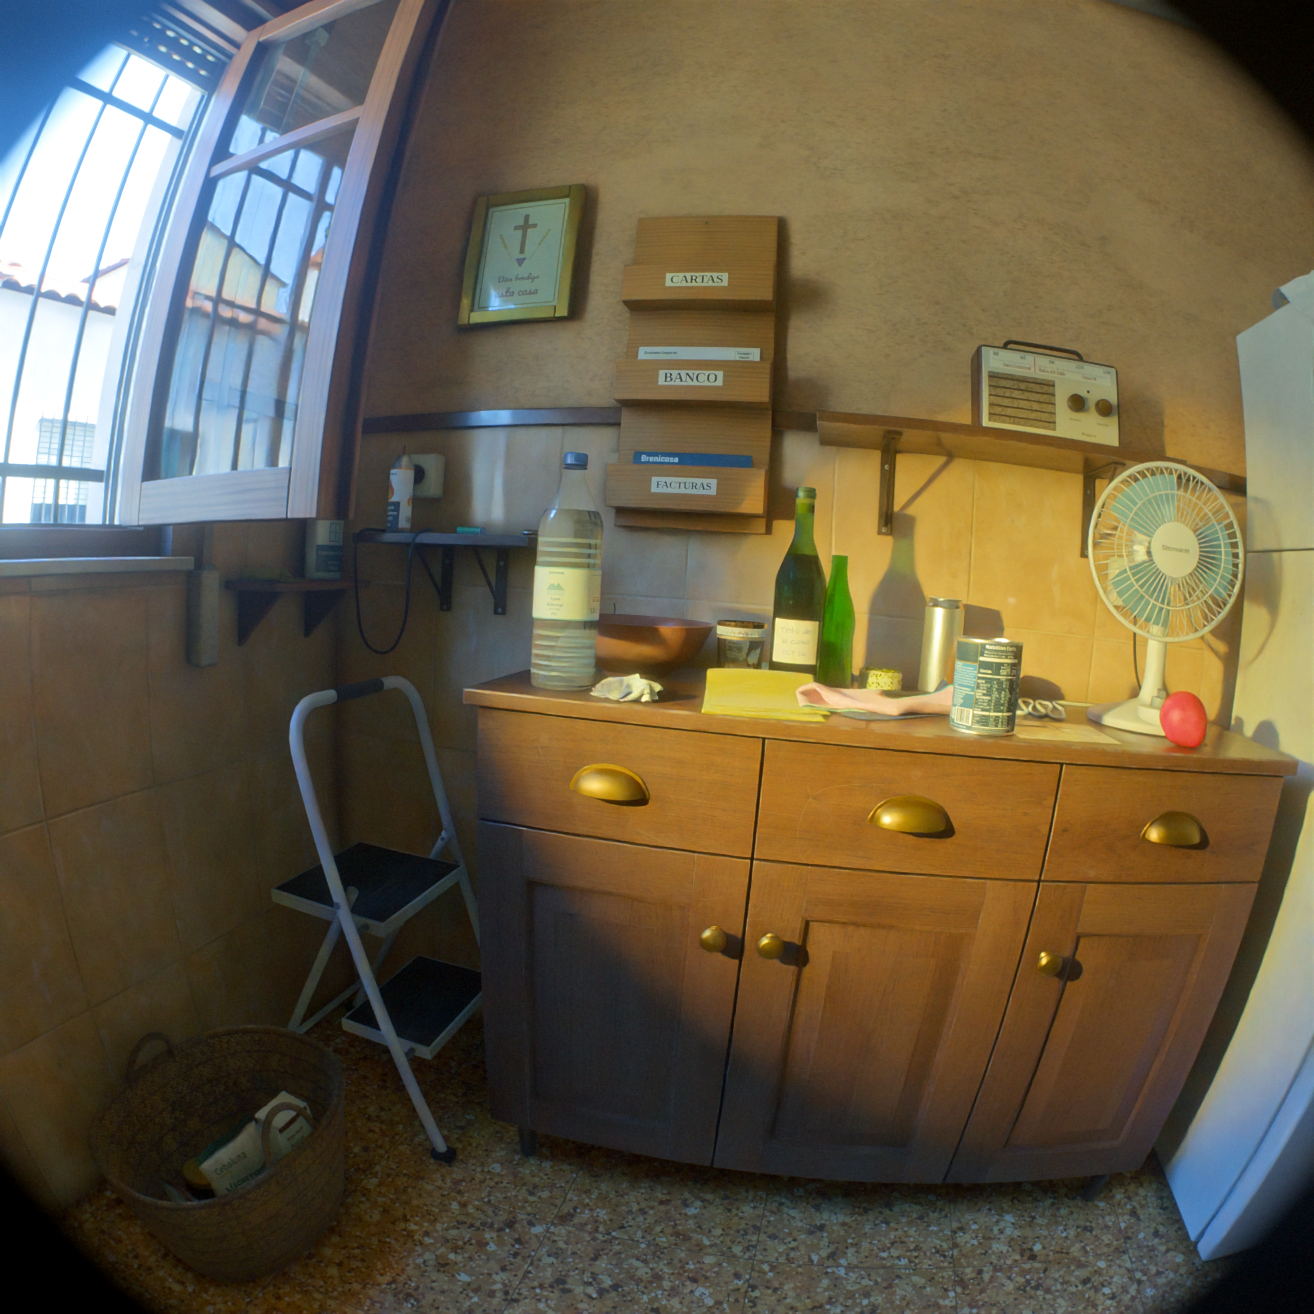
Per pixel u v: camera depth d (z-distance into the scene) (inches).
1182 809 31.54
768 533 51.88
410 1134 44.64
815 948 36.76
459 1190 39.65
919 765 34.51
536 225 52.19
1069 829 33.09
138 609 38.11
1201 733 31.42
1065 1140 34.54
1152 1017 32.65
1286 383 33.76
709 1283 33.07
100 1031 32.72
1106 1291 26.55
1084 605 47.41
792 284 49.46
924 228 46.71
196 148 35.48
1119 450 38.73
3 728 27.77
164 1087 33.53
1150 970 32.55
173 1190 26.66
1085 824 32.87
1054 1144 34.77
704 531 52.82
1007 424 42.51
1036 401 41.79
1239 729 41.99
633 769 37.57
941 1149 36.07
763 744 36.88
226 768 47.45
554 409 53.79
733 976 37.62
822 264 48.79
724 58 47.84
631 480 50.36
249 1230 25.87
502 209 52.62
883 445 46.88
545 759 38.55
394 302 56.27
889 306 48.14
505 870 39.79
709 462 51.24
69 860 32.39
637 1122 40.11
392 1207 36.58
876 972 35.98
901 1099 36.40
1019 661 33.86
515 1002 40.71
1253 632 40.82
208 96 35.39
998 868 34.08
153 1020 37.87
